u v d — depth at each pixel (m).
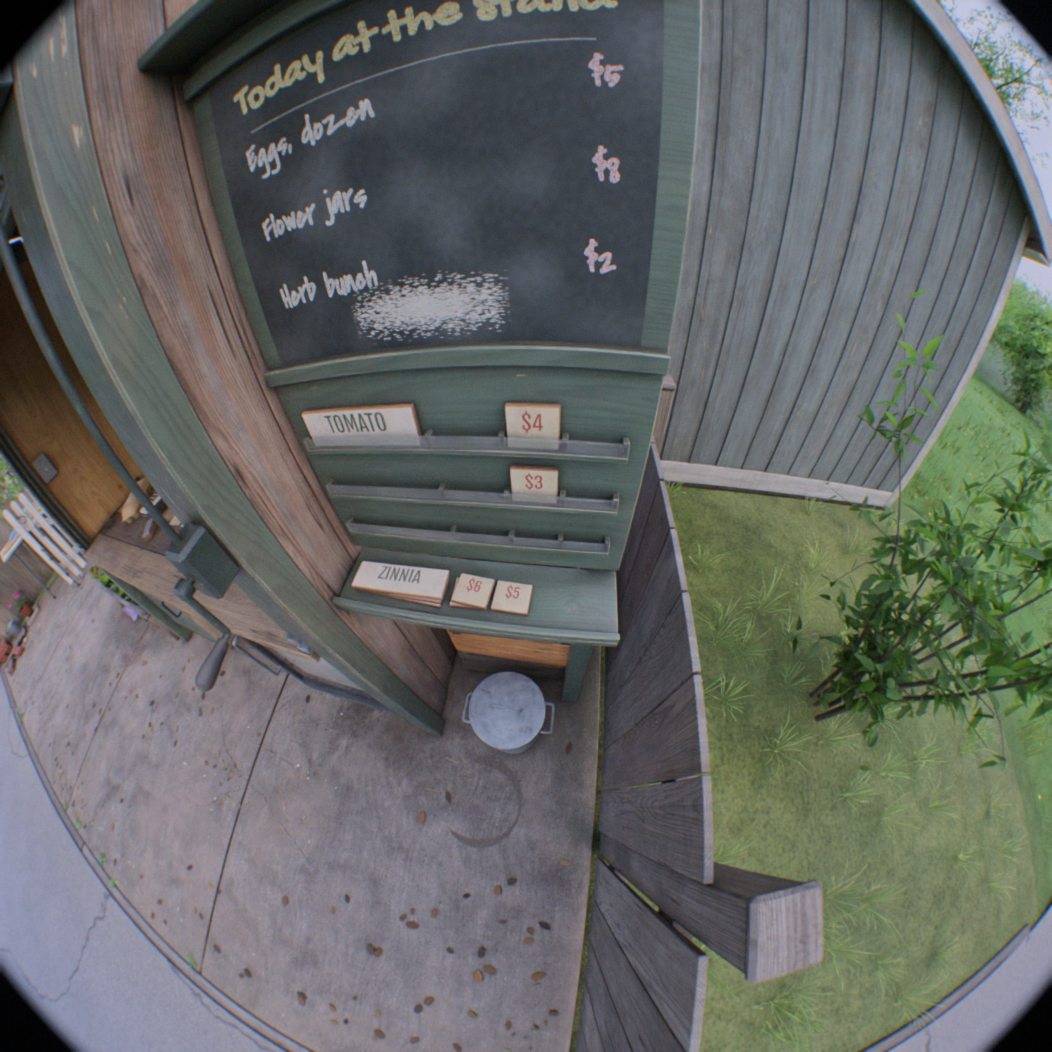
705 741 0.393
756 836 0.858
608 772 0.967
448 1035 0.407
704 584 1.692
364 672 0.685
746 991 0.434
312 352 0.353
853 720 1.074
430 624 0.561
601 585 0.602
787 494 2.146
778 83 0.554
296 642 0.553
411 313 0.318
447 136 0.189
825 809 0.850
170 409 0.237
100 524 0.871
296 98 0.142
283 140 0.171
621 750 0.847
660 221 0.228
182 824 0.750
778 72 0.516
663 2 0.083
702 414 1.838
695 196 1.043
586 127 0.178
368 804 1.006
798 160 0.772
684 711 0.470
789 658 1.354
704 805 0.333
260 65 0.104
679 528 1.969
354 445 0.445
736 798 0.980
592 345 0.326
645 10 0.092
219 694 1.230
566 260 0.268
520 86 0.156
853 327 1.224
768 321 1.362
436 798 1.046
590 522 0.514
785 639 0.967
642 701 0.724
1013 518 0.421
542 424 0.391
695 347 1.566
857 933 0.434
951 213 0.557
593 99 0.159
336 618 0.589
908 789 0.761
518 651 1.166
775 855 0.786
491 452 0.420
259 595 0.436
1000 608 0.469
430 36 0.118
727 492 2.180
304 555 0.507
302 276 0.283
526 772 1.122
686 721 0.455
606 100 0.158
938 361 1.124
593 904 0.742
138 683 1.161
